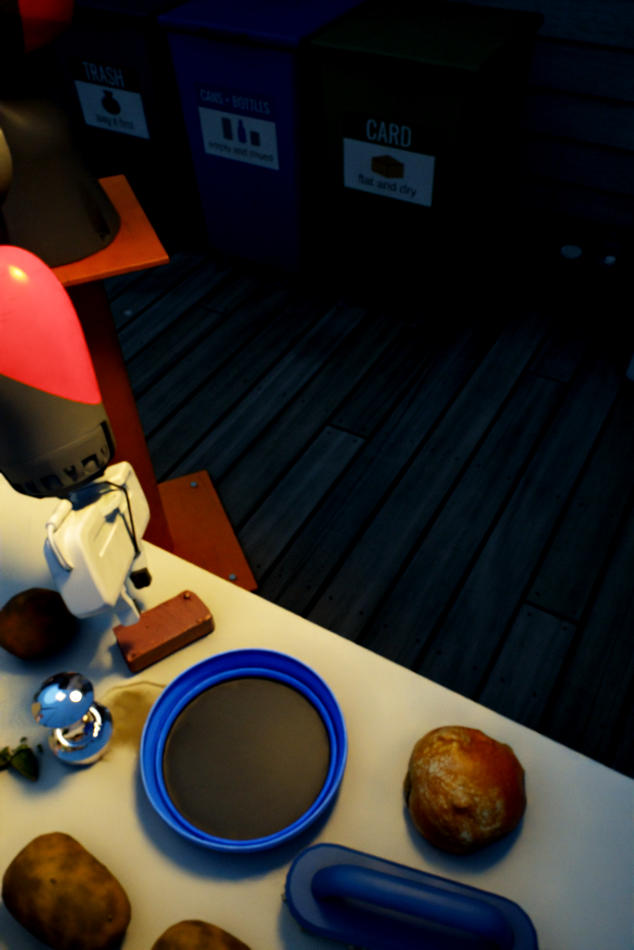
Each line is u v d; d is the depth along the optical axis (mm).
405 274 2515
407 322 2623
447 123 2082
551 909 586
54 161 1131
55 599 743
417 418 2284
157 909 593
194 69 2385
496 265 2856
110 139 2783
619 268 2609
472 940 538
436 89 2033
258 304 2722
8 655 752
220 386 2415
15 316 585
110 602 628
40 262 625
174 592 799
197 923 550
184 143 2726
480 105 2060
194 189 2883
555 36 2385
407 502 2055
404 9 2279
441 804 593
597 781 652
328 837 626
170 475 2150
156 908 593
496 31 2118
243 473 2146
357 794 650
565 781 652
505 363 2453
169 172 2748
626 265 2759
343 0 2359
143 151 2740
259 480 2126
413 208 2324
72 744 665
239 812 638
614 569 1884
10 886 567
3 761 665
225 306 2720
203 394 2390
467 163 2160
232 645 753
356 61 2098
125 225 1290
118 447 1585
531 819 632
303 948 572
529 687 1673
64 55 2619
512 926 544
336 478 2125
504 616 1799
